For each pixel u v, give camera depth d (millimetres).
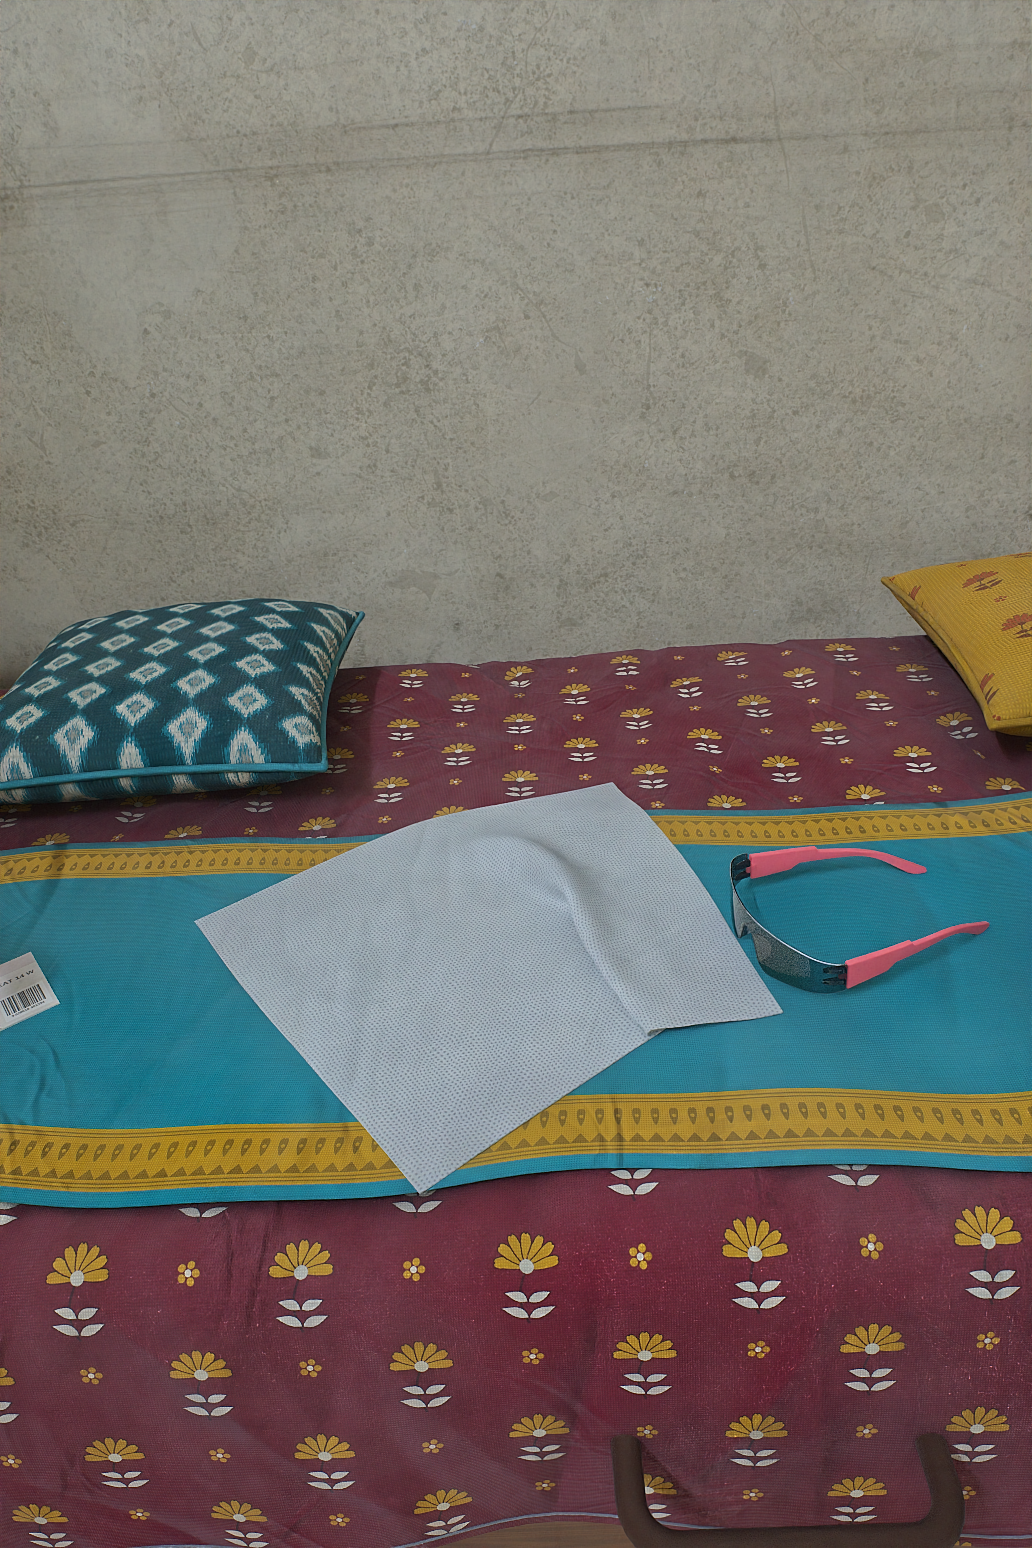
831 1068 512
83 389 1009
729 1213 450
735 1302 441
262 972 603
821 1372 453
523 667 966
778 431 1030
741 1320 444
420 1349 452
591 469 1050
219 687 761
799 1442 469
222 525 1079
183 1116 514
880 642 959
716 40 865
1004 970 564
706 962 584
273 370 1000
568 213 931
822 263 952
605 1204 459
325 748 751
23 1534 510
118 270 955
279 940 627
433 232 939
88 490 1060
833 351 992
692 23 859
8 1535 512
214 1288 449
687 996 555
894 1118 483
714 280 959
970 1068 506
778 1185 463
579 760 807
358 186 920
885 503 1068
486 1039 544
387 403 1016
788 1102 496
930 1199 450
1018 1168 455
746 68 875
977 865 646
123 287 962
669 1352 451
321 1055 542
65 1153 499
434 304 970
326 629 892
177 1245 457
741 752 797
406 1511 493
